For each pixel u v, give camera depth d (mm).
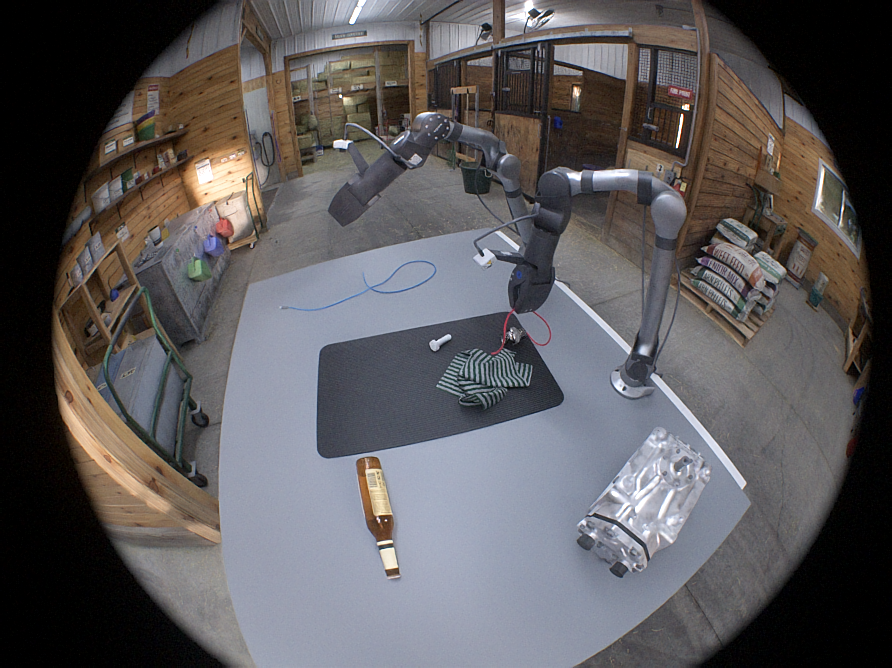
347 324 893
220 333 2033
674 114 4096
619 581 377
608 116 4702
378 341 834
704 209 2142
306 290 1034
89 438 327
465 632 334
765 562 669
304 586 369
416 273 1098
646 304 575
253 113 4572
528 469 569
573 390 714
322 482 534
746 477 1116
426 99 6125
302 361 779
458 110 4875
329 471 554
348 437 614
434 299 981
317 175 5960
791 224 2760
